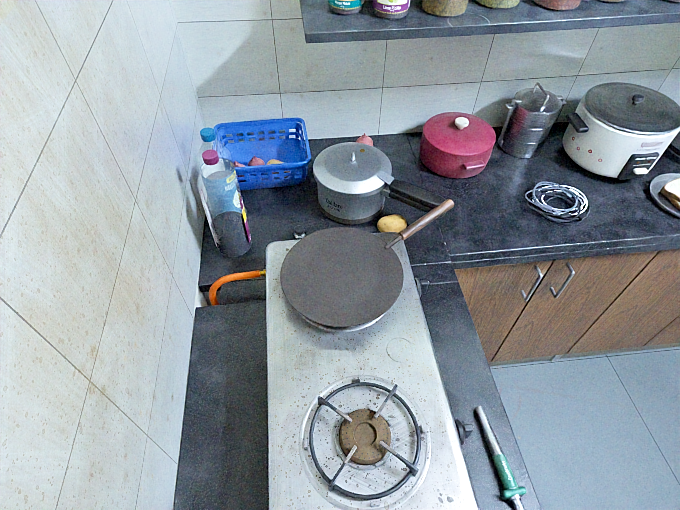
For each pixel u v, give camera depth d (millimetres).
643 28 1262
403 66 1252
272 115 1319
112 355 571
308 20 954
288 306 892
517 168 1319
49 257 451
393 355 827
